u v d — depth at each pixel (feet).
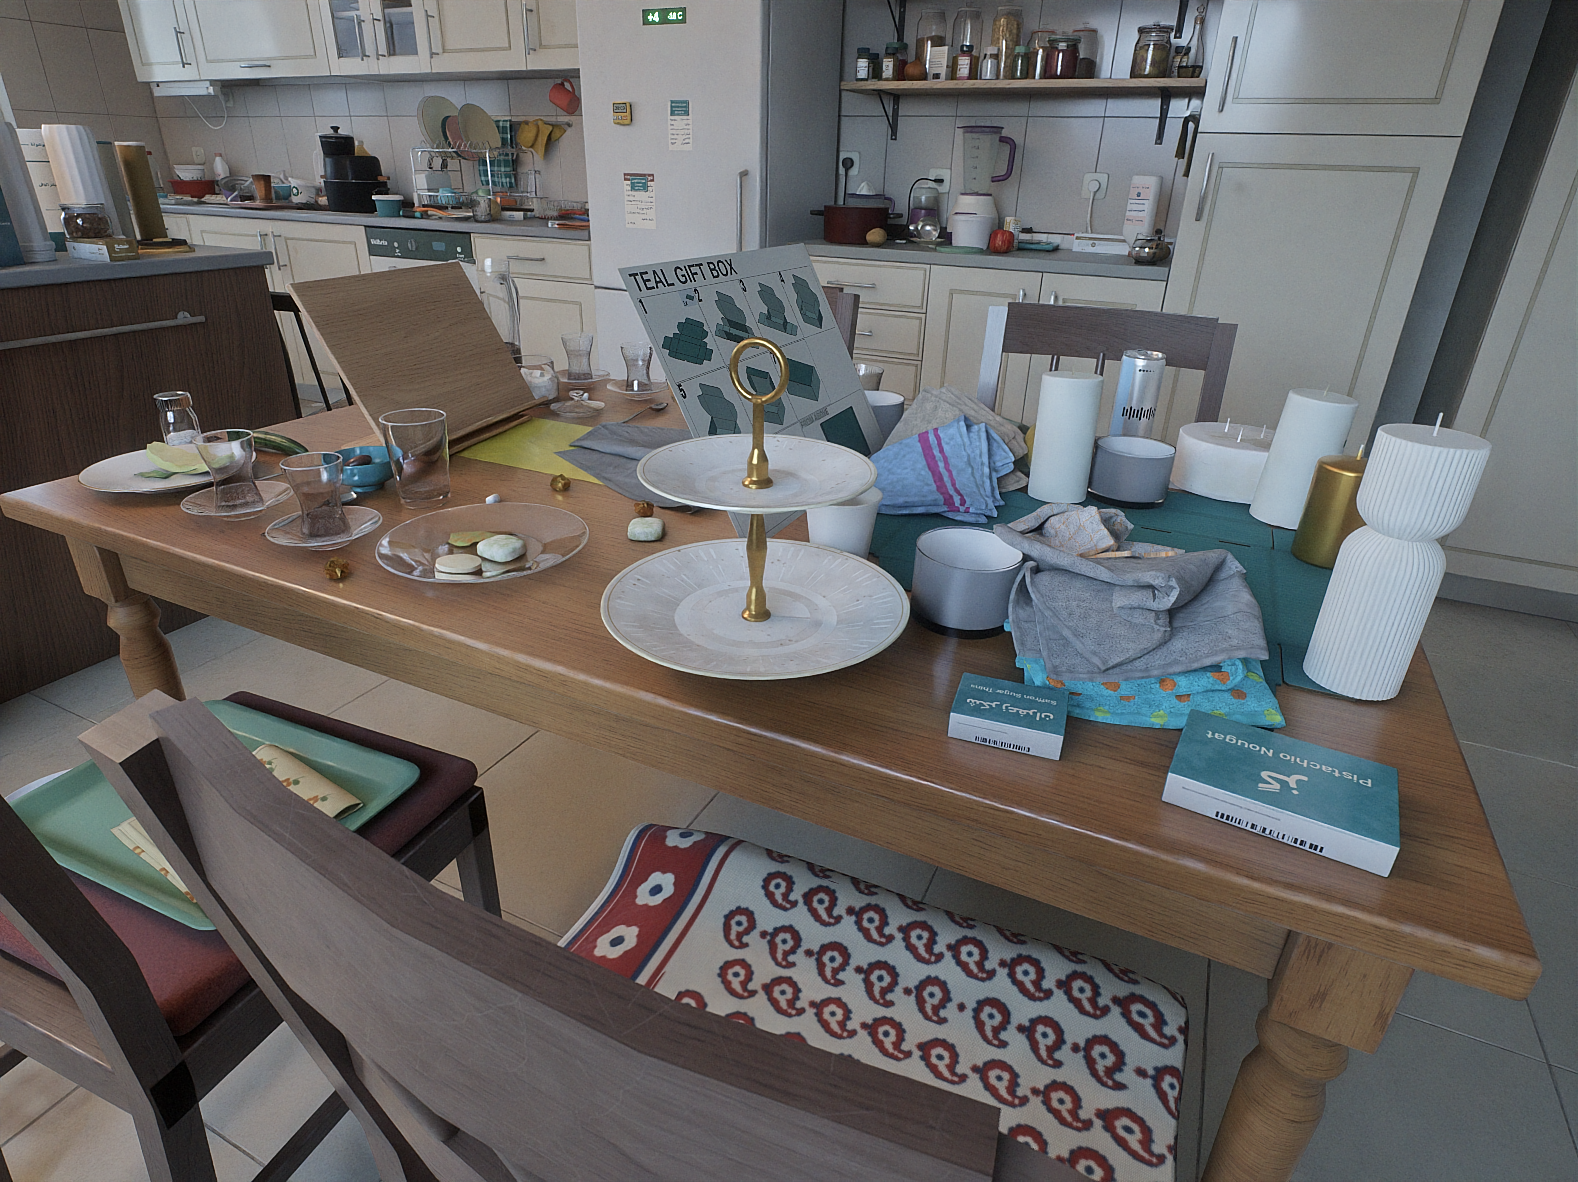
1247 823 1.803
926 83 9.385
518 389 4.556
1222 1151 2.196
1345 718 2.199
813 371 3.593
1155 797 1.899
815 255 9.464
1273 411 8.141
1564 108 6.753
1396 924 1.594
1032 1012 2.410
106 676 6.722
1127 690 2.188
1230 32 7.226
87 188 6.641
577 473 3.770
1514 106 8.033
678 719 2.197
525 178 12.967
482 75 11.932
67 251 6.934
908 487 3.451
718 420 2.938
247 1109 3.694
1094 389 3.392
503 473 3.759
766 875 2.786
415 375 3.946
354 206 12.633
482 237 11.370
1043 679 2.214
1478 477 2.020
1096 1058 2.301
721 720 2.138
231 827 1.060
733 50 8.772
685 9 8.823
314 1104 3.723
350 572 2.824
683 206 9.647
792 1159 0.742
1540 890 5.046
